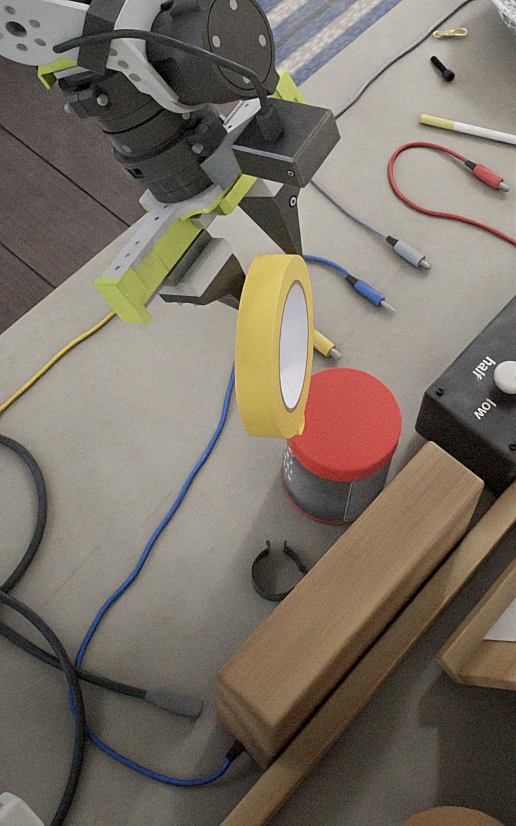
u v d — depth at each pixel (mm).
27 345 1019
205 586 915
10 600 887
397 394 1009
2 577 912
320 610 798
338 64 1202
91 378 1005
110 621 898
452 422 936
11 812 616
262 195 833
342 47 2230
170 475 962
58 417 984
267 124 710
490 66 1210
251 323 792
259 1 2283
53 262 1958
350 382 906
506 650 845
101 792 835
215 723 862
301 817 831
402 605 880
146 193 817
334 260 1078
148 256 770
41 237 1983
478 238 1097
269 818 815
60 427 980
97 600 906
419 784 846
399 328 1043
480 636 880
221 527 940
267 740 788
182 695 863
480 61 1213
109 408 991
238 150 725
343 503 914
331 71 1197
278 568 925
